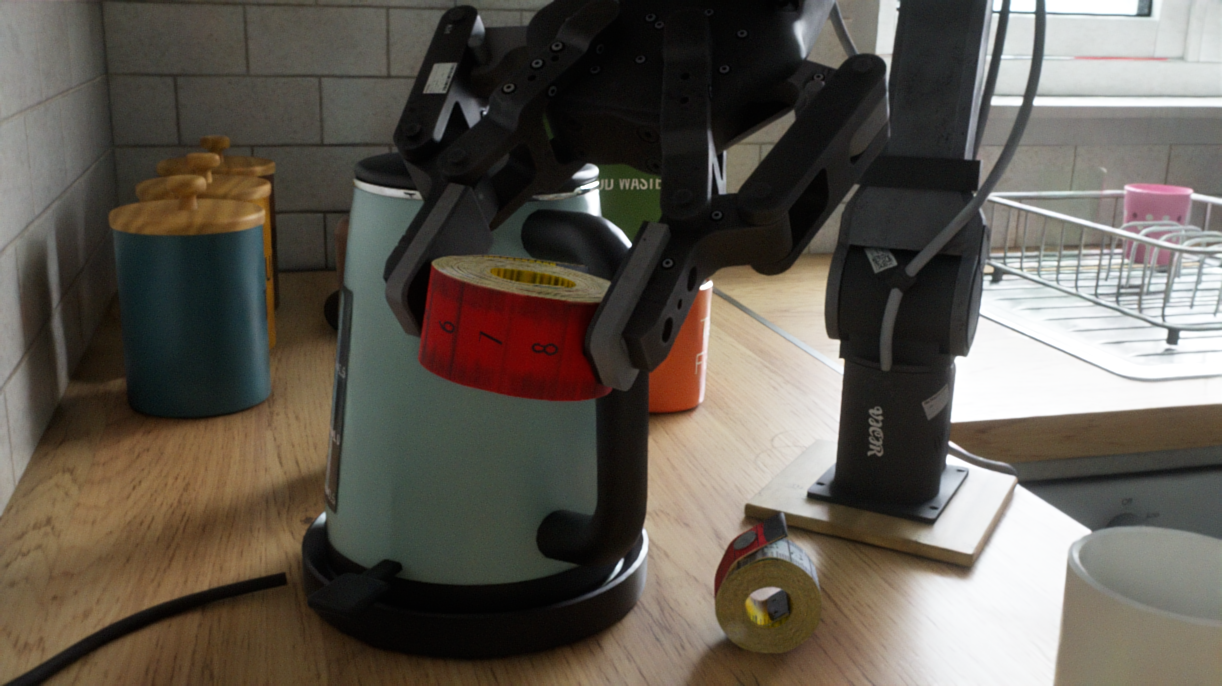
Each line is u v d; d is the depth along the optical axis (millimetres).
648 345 280
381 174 538
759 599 616
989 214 1572
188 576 625
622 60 329
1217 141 1645
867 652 567
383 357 546
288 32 1285
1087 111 1578
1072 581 444
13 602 594
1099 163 1595
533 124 324
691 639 575
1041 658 566
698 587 627
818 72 318
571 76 325
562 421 556
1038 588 636
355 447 564
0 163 734
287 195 1329
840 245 705
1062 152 1576
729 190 1466
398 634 551
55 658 532
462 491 545
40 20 889
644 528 645
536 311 277
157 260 827
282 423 857
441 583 554
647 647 567
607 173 1201
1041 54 691
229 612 589
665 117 303
